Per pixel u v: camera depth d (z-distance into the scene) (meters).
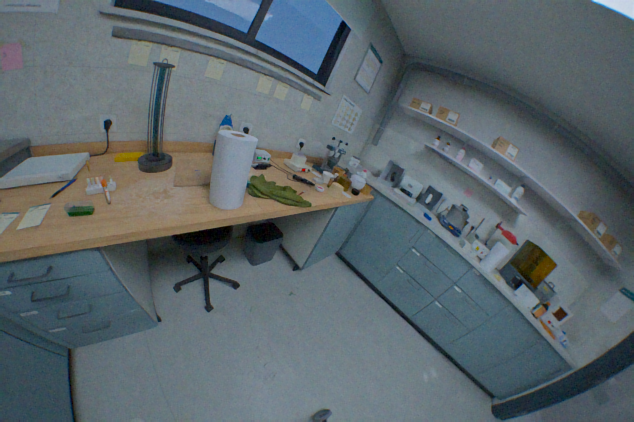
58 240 0.114
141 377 0.299
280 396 0.516
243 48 0.553
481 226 1.076
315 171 1.268
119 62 0.254
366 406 0.522
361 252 1.476
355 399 0.562
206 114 0.696
